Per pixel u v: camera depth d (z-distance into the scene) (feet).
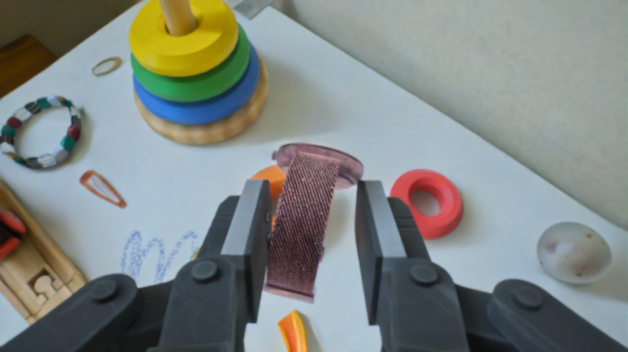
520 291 0.216
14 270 0.795
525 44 0.842
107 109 1.035
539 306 0.207
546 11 0.758
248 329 0.794
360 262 0.343
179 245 0.871
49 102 1.013
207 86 0.860
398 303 0.217
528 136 1.027
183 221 0.897
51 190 0.923
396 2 1.006
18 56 1.961
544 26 0.783
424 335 0.197
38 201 0.909
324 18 1.243
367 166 0.975
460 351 0.186
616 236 0.905
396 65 1.178
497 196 0.946
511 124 1.039
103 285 0.224
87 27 2.433
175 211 0.907
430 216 0.858
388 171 0.970
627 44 0.718
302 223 0.284
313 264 0.289
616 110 0.811
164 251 0.864
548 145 1.000
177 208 0.911
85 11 2.351
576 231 0.772
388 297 0.242
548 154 1.021
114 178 0.942
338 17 1.196
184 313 0.212
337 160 0.322
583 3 0.710
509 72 0.926
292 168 0.302
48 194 0.918
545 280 0.852
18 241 0.787
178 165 0.963
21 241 0.810
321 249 0.284
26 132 0.997
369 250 0.289
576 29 0.746
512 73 0.922
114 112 1.031
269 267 0.301
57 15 2.219
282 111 1.046
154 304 0.238
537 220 0.919
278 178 0.878
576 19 0.734
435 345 0.191
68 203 0.909
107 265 0.845
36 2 2.089
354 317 0.810
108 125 1.012
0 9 1.995
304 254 0.288
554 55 0.813
